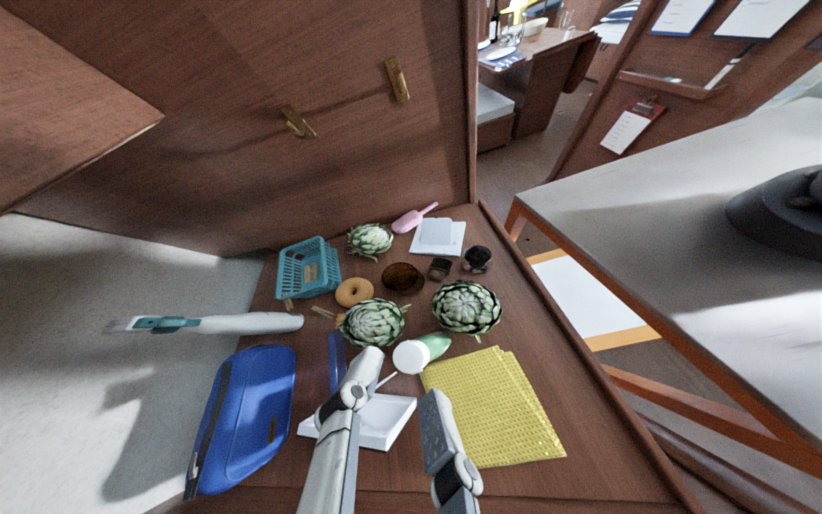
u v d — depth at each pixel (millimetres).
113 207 372
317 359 395
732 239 274
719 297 245
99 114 187
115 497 278
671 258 282
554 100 1604
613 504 205
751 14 485
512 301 347
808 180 250
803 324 213
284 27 190
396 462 275
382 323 278
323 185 391
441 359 330
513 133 1899
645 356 834
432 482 68
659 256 288
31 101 153
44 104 159
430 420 89
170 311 444
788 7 441
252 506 270
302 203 432
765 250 257
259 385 314
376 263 490
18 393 267
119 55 193
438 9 193
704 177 332
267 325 371
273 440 295
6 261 324
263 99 243
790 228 235
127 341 369
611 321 703
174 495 315
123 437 309
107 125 189
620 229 326
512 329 323
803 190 246
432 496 65
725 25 524
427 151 348
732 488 195
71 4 163
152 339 396
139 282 430
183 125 258
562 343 294
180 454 342
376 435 209
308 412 346
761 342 215
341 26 195
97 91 191
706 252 274
